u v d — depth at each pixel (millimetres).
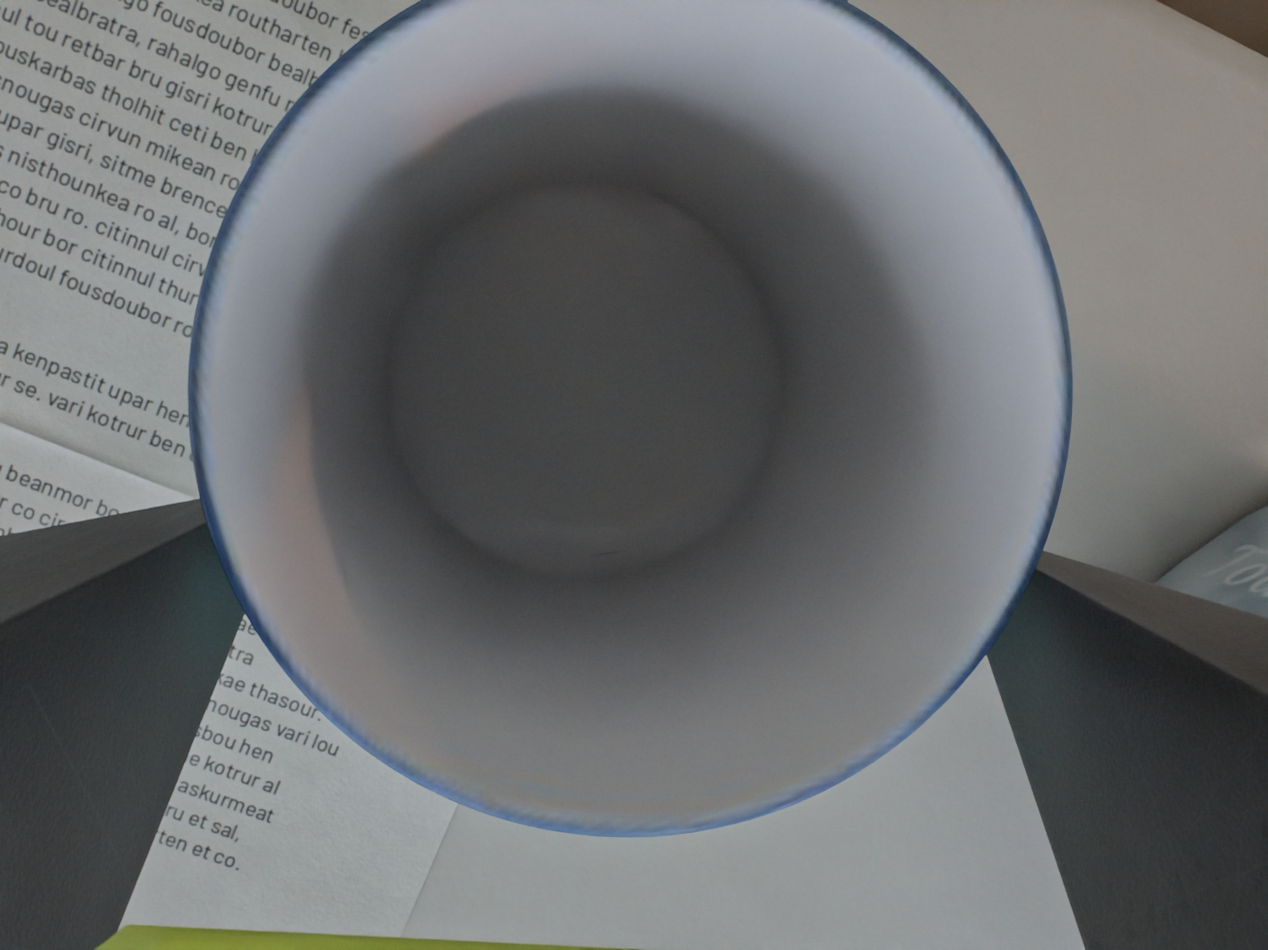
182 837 201
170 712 90
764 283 178
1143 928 78
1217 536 212
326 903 205
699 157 143
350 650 101
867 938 217
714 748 108
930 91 94
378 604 113
